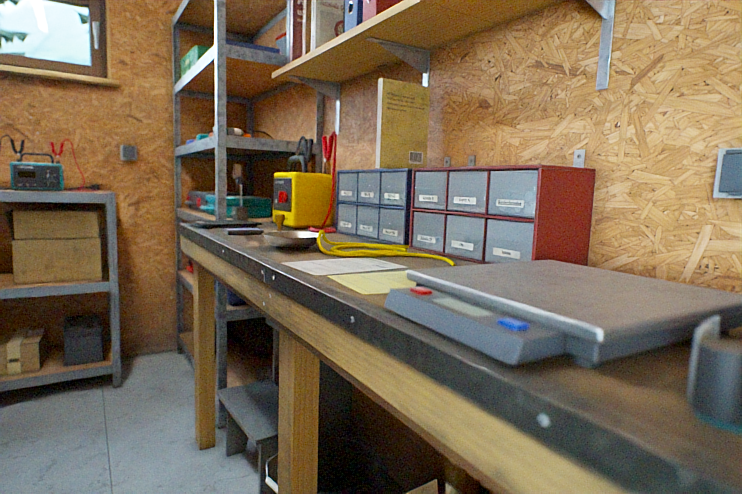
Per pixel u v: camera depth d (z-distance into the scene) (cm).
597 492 32.8
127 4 244.6
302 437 94.9
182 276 255.1
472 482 123.7
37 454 170.7
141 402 213.1
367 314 57.8
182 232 165.3
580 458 33.2
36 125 230.6
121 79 247.2
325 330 69.5
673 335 47.1
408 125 131.3
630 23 88.0
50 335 244.2
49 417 197.1
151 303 268.2
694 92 79.3
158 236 265.9
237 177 193.8
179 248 270.4
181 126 265.4
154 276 267.3
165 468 164.9
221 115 178.3
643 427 31.7
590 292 53.8
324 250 106.2
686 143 80.6
